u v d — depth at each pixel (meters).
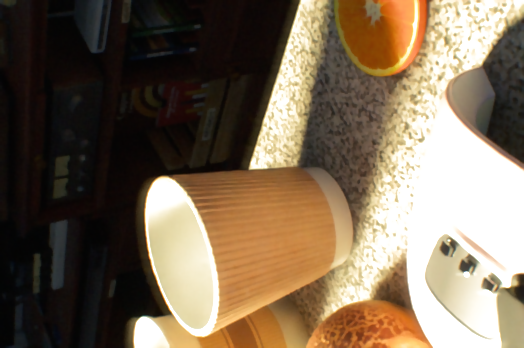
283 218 0.500
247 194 0.496
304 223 0.507
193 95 2.327
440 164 0.368
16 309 3.277
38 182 2.012
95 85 1.931
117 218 2.350
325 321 0.501
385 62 0.461
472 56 0.411
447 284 0.370
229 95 2.204
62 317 2.600
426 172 0.384
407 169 0.473
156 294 2.751
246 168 2.412
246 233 0.481
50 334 2.763
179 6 1.945
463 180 0.352
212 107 2.205
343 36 0.489
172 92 2.275
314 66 0.533
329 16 0.508
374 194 0.506
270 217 0.494
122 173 2.333
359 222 0.527
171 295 0.546
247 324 0.593
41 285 2.575
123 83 1.936
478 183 0.345
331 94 0.523
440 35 0.427
